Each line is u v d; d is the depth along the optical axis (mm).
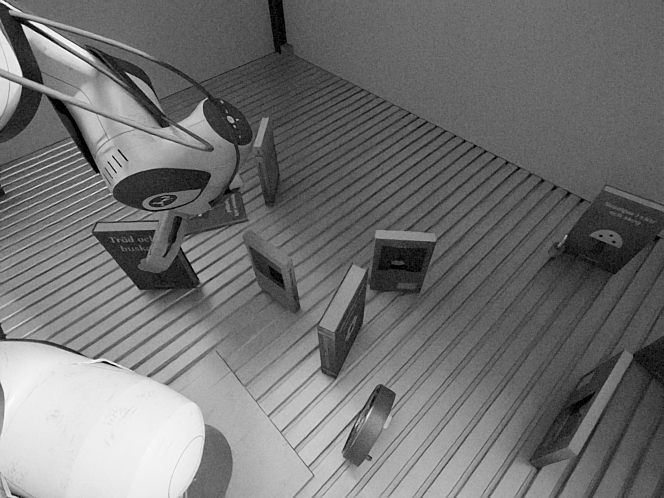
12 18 236
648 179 832
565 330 738
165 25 1192
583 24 761
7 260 876
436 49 1034
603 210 739
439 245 879
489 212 959
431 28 1010
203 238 907
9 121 244
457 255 860
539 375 696
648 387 668
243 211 945
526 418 639
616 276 815
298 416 657
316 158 1091
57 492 260
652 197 846
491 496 571
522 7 824
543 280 812
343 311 554
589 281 808
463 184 1027
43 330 761
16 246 903
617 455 601
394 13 1068
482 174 1033
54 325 768
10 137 262
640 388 666
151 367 708
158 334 750
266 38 1469
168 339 743
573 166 937
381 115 1224
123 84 336
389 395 560
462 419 640
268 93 1325
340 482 586
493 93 984
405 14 1044
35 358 307
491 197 976
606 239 775
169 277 780
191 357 719
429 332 741
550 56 838
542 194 979
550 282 809
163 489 273
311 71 1420
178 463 282
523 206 953
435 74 1081
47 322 774
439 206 959
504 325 748
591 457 600
